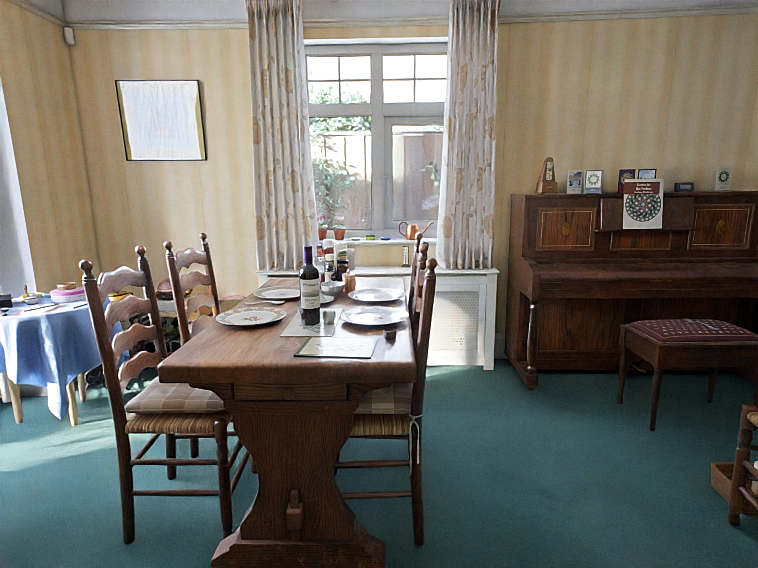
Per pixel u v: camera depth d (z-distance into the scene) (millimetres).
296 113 3131
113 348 1706
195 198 3441
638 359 3221
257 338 1669
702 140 3267
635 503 1968
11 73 2782
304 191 3311
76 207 3311
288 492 1575
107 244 3526
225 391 1501
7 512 1970
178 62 3265
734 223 3011
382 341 1621
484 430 2543
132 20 3223
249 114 3317
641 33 3149
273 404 1505
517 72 3214
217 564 1618
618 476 2146
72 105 3288
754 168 3294
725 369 3214
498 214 3401
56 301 2677
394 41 3273
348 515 1605
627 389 3041
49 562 1704
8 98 2756
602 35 3157
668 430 2541
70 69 3277
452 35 3019
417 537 1733
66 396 2460
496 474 2160
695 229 2944
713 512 1920
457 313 3314
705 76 3190
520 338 3193
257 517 1597
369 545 1627
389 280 2672
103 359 1631
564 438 2461
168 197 3446
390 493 1707
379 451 2352
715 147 3274
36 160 2955
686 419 2658
